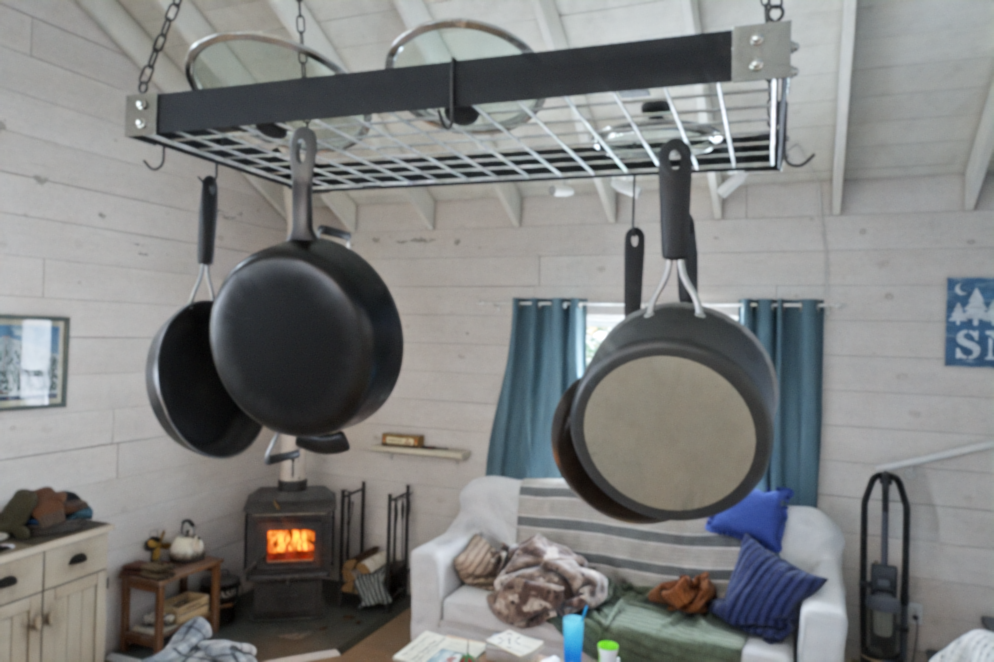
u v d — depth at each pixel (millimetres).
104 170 4094
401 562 5162
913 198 4106
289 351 833
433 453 5041
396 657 3065
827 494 4234
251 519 4652
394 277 5351
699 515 687
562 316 4740
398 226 5354
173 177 4540
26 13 3673
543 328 4861
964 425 3984
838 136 3709
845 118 3596
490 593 3871
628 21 3562
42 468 3792
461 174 1238
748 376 639
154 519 4452
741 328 724
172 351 1099
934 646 4014
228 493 5022
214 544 4911
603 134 978
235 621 4671
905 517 3915
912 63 3461
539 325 4833
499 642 3116
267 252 825
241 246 5097
